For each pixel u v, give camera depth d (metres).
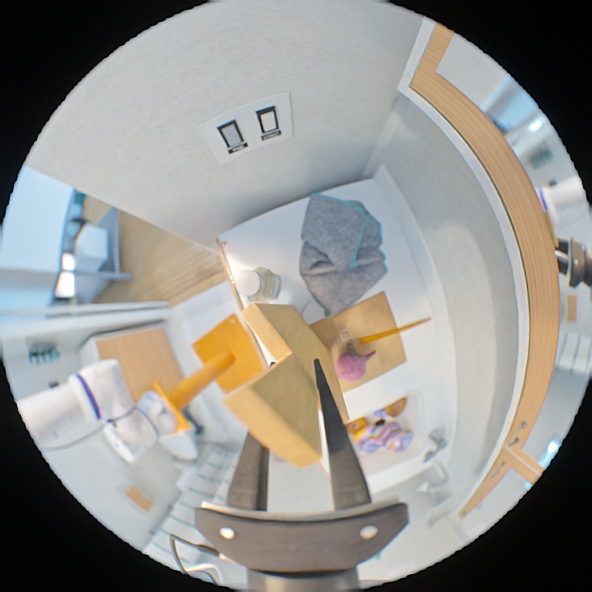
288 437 0.063
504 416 0.137
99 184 0.118
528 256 0.057
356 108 0.195
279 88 0.134
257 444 0.080
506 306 0.165
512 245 0.073
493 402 0.186
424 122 0.166
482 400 0.228
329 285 0.403
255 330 0.157
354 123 0.235
